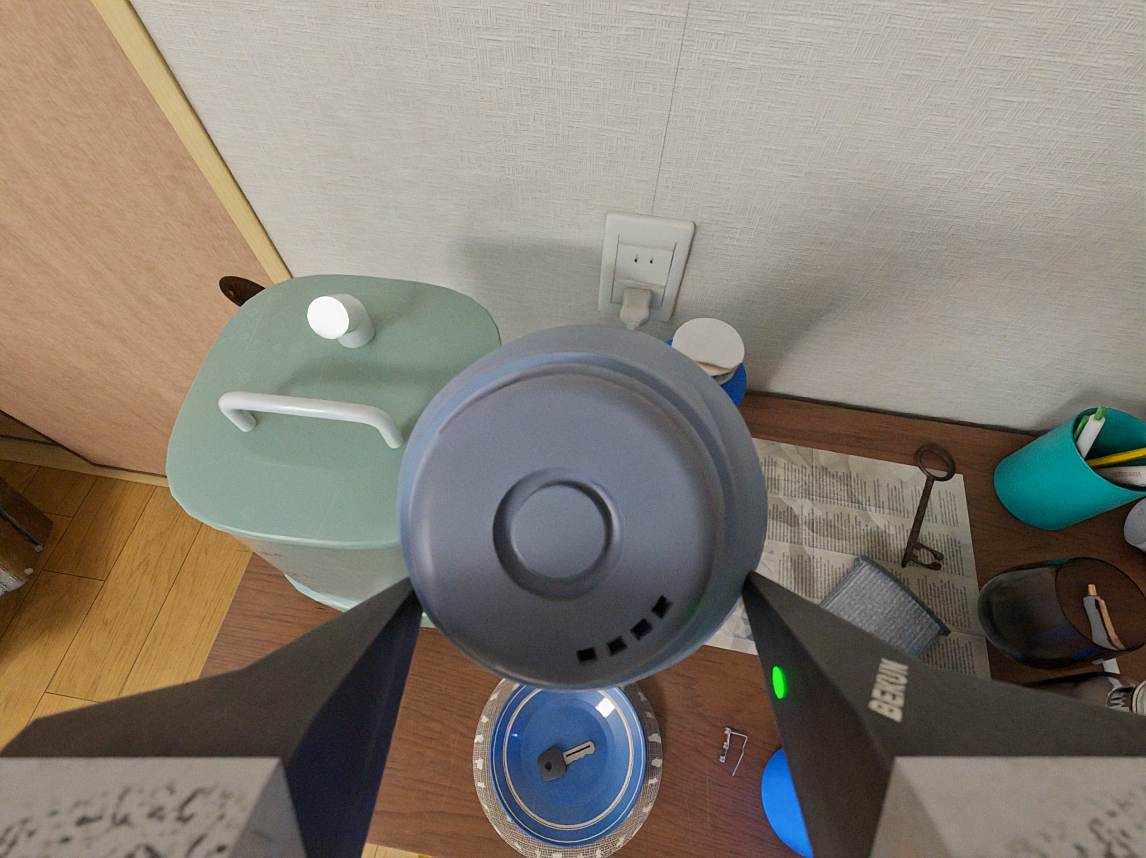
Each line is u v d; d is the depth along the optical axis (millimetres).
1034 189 380
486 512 96
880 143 370
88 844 59
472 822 437
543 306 568
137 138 489
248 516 292
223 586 1291
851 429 603
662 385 106
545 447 95
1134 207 380
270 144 450
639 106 374
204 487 297
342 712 85
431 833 433
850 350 551
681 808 444
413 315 347
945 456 584
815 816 90
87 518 1357
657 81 358
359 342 329
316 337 335
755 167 399
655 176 418
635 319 496
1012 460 560
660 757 458
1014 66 319
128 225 591
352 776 88
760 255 467
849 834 78
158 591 1283
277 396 281
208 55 392
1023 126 346
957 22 306
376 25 356
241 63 394
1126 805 61
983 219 405
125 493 1387
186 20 374
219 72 402
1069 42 305
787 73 342
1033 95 331
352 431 307
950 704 77
